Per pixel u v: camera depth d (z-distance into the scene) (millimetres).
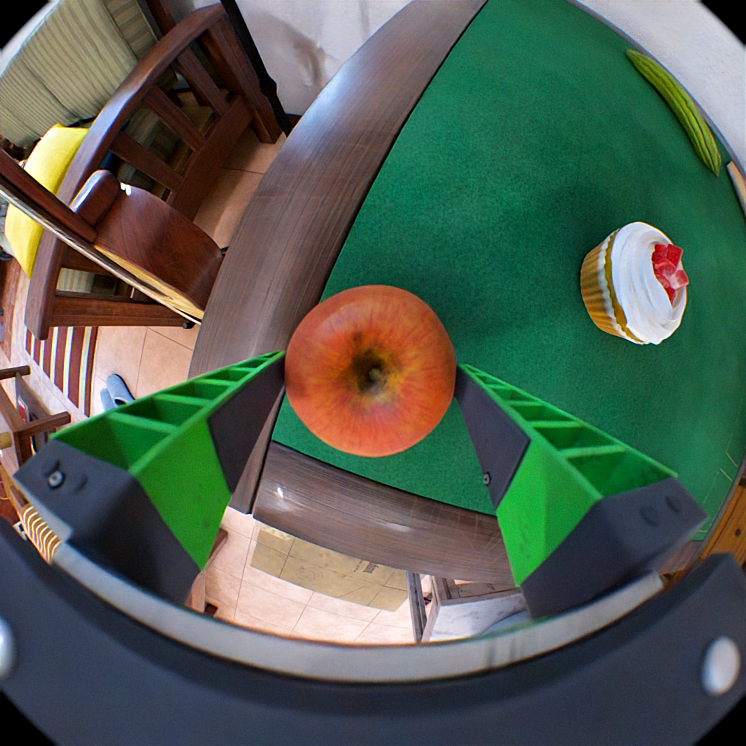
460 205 120
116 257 211
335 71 442
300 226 122
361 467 138
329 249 124
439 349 79
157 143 402
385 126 114
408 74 106
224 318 128
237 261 124
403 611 1023
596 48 83
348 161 117
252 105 527
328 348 75
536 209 119
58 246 237
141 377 876
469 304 127
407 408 77
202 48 260
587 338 129
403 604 1014
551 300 126
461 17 91
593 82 97
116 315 481
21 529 1136
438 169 118
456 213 121
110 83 187
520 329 128
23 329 841
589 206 117
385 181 119
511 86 105
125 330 850
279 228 122
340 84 108
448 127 113
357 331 74
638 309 88
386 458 138
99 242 193
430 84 108
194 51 315
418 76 107
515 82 104
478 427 75
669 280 79
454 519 143
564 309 127
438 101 110
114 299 466
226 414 54
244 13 213
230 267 125
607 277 98
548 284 125
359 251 124
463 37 97
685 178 105
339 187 119
